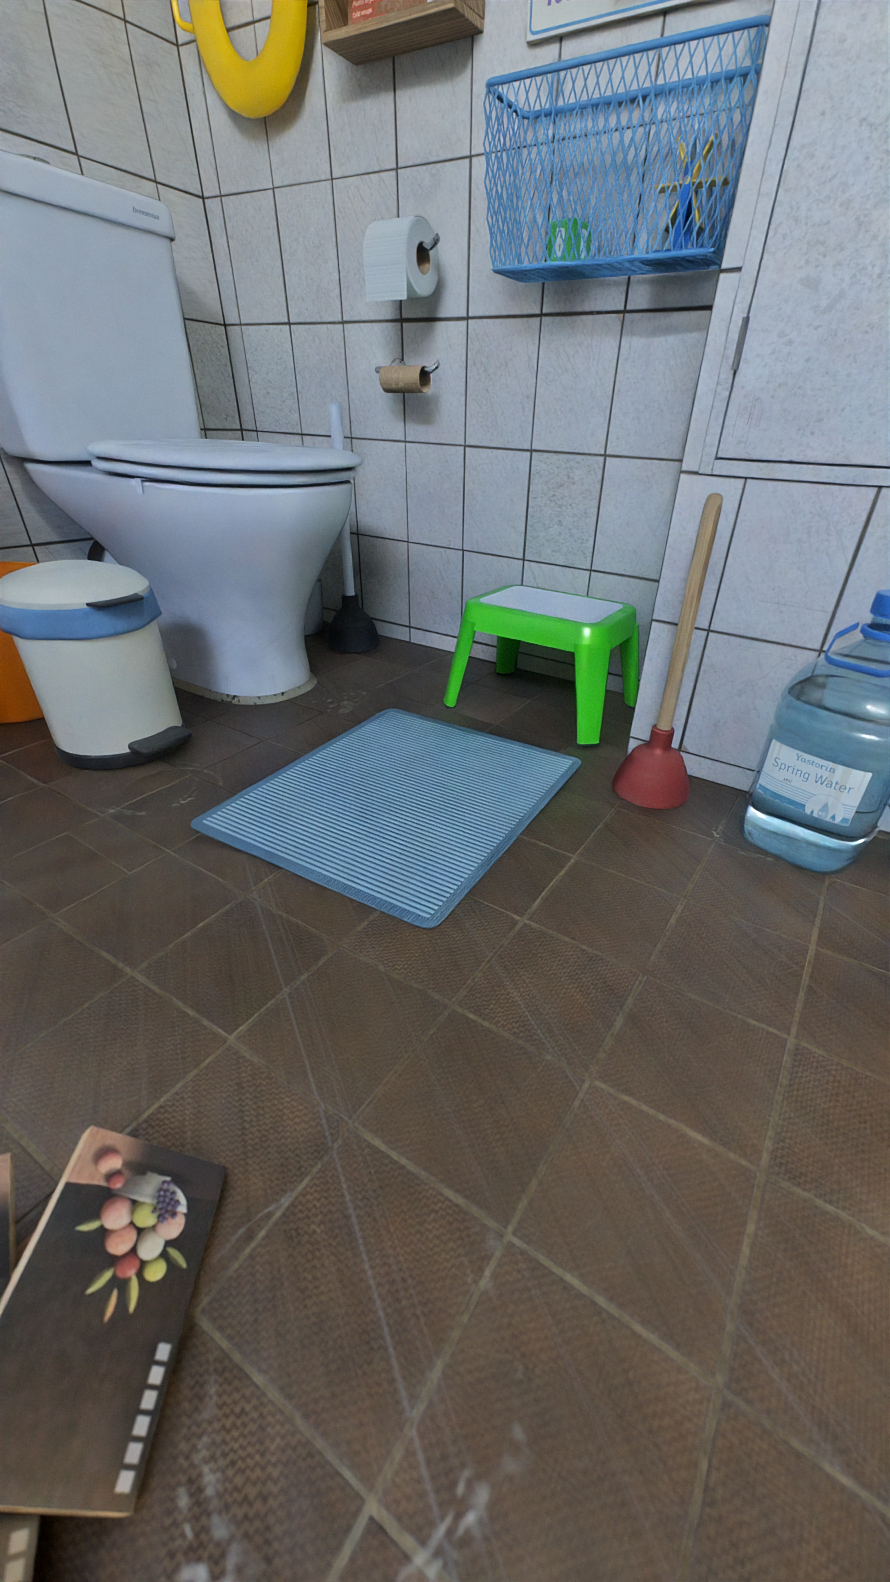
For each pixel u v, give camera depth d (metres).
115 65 1.162
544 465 1.216
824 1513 0.349
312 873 0.794
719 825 0.928
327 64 1.109
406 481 1.394
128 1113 0.524
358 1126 0.521
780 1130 0.530
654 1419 0.377
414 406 1.302
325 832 0.871
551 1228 0.460
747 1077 0.572
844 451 0.748
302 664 1.288
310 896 0.763
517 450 1.231
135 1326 0.381
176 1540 0.334
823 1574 0.331
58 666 0.906
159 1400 0.367
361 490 1.466
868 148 0.637
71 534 1.325
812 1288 0.436
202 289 1.397
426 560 1.460
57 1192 0.404
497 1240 0.452
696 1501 0.352
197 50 1.217
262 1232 0.453
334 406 1.279
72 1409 0.342
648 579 1.211
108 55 1.149
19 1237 0.447
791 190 0.677
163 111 1.244
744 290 0.731
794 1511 0.349
